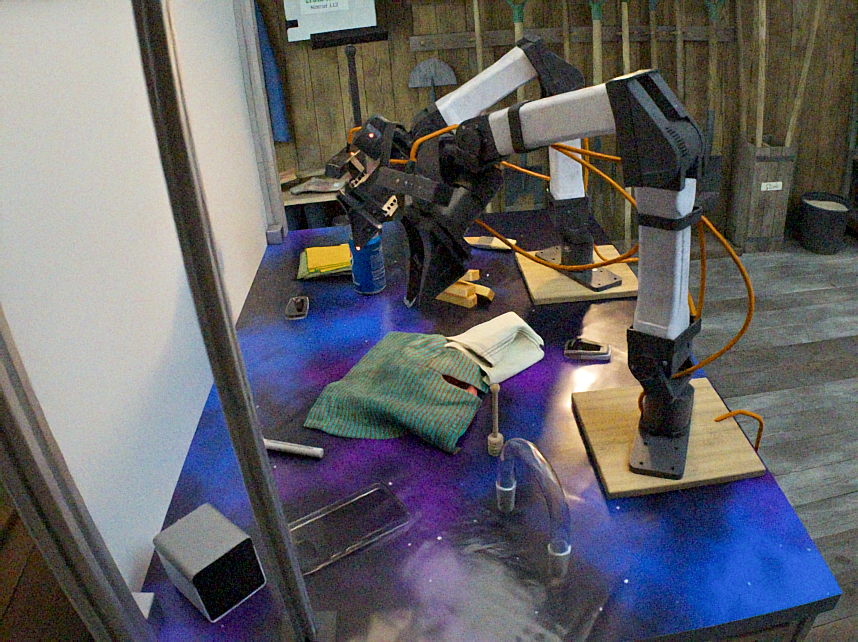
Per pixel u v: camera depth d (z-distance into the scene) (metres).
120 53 0.781
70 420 0.613
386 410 0.935
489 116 0.834
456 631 0.653
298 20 2.702
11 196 0.533
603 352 1.067
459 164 0.887
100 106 0.724
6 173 0.525
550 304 1.246
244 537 0.681
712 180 3.234
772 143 3.183
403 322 1.228
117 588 0.586
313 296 1.348
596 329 1.155
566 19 2.839
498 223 1.615
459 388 0.995
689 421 0.865
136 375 0.789
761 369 2.379
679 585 0.672
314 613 0.670
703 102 3.126
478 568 0.726
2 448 0.470
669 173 0.689
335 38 1.400
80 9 0.663
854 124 3.156
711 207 3.296
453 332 1.184
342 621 0.673
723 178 3.324
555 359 1.084
